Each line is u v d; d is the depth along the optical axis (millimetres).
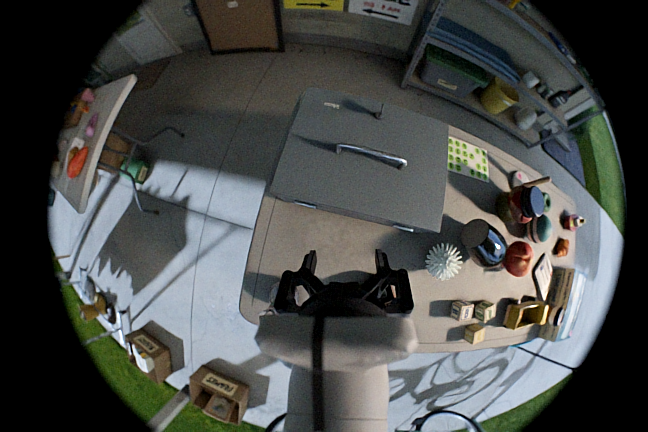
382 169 315
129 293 1000
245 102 1222
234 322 1036
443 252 337
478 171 419
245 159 1166
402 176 315
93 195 1084
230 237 1104
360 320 91
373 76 1278
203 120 1199
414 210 308
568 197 432
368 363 85
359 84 1262
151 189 1121
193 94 1232
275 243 386
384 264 226
